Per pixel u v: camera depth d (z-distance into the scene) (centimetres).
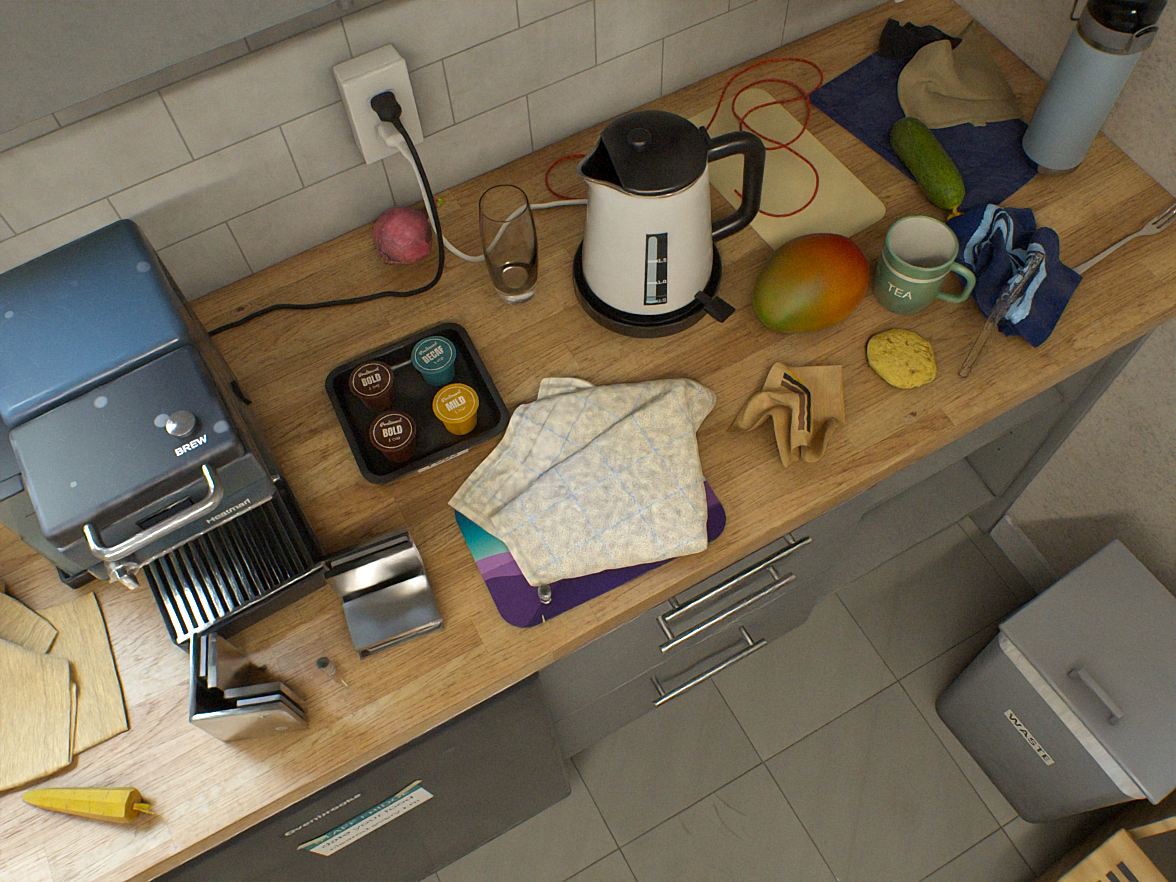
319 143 114.0
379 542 98.0
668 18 125.7
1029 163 126.6
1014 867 172.0
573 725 151.3
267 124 108.4
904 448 109.9
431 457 108.3
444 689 99.3
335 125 113.1
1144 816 155.7
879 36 141.1
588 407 109.8
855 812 177.5
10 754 96.7
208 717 89.7
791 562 138.4
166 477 78.0
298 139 112.1
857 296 112.0
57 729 97.8
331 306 122.2
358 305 122.1
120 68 61.7
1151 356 141.8
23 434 80.1
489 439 111.4
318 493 110.1
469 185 130.6
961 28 141.4
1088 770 144.2
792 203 126.9
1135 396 148.3
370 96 107.8
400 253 120.1
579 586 103.5
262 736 97.6
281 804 96.7
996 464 182.4
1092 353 115.0
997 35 140.4
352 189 122.1
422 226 120.0
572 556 102.2
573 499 103.7
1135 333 117.9
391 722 97.9
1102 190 126.3
